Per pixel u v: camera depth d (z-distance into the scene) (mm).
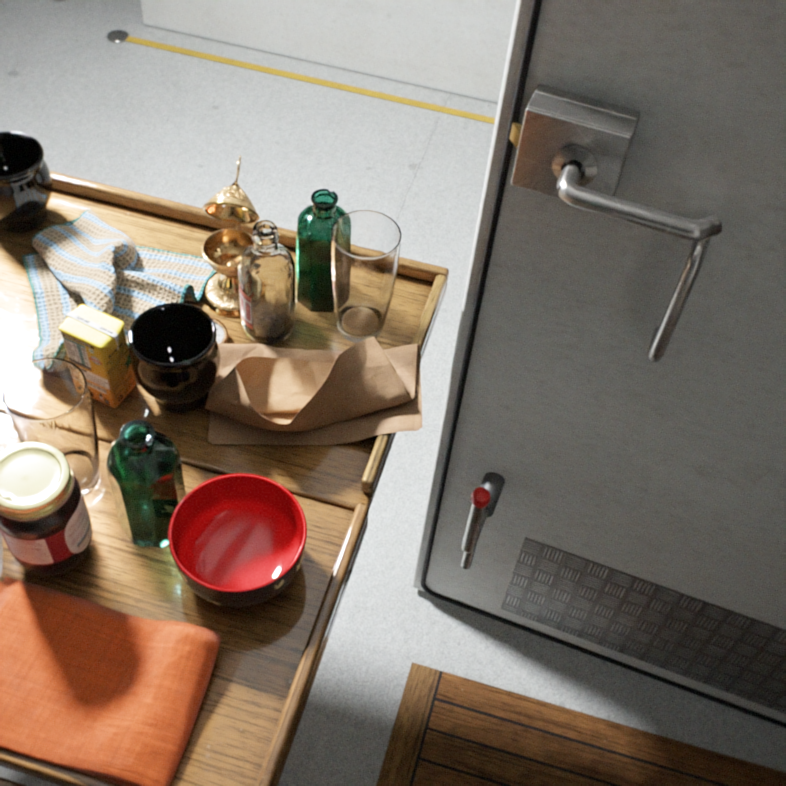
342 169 2520
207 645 920
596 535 1484
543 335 1218
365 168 2528
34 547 922
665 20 878
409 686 1713
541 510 1488
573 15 905
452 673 1733
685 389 1198
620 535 1462
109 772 858
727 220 1005
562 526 1499
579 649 1742
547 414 1323
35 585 975
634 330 1158
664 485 1343
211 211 1154
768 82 885
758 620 1492
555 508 1472
